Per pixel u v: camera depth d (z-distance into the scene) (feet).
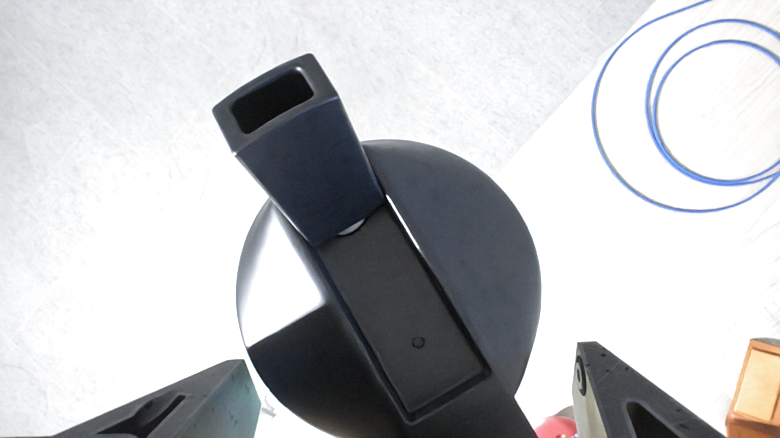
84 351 4.908
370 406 0.363
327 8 4.482
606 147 2.012
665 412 0.344
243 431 0.409
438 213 0.380
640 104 1.989
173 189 4.716
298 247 0.370
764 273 1.999
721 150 1.978
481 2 4.375
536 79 4.386
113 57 4.668
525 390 2.109
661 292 2.036
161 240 4.762
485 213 0.398
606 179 2.021
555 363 2.091
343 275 0.397
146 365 4.868
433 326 0.390
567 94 4.375
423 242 0.367
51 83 4.734
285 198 0.318
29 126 4.783
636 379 0.367
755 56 1.942
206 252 4.736
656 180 2.006
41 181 4.814
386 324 0.391
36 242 4.864
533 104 4.404
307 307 0.373
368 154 0.376
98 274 4.838
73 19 4.672
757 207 1.983
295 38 4.524
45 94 4.747
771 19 1.928
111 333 4.872
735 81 1.955
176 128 4.671
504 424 0.355
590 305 2.062
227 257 4.724
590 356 0.387
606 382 0.368
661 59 1.963
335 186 0.333
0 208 4.868
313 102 0.269
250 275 0.396
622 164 2.012
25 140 4.796
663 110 1.984
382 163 0.377
